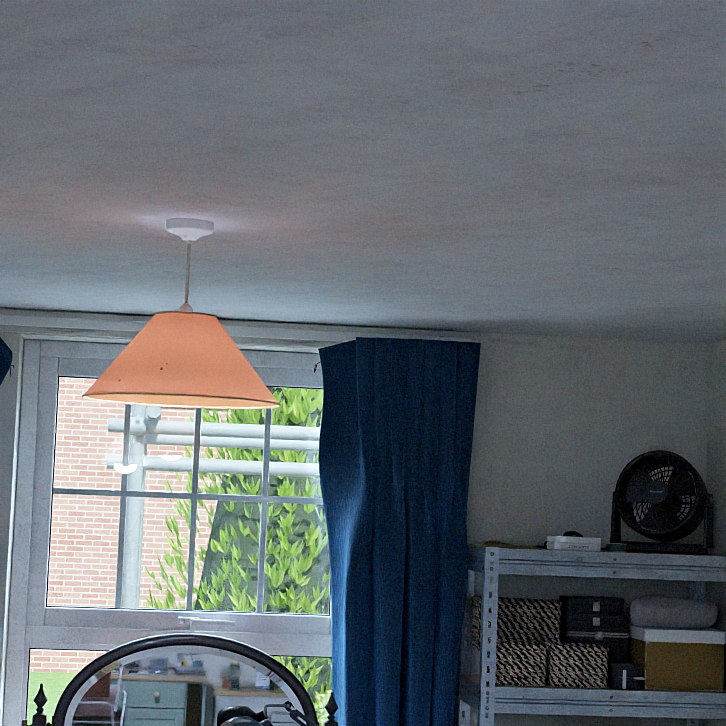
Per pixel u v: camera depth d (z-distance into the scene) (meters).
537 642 4.684
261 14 1.878
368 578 4.838
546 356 5.019
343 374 4.866
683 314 4.395
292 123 2.400
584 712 4.558
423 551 4.779
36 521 4.956
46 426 4.980
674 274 3.701
